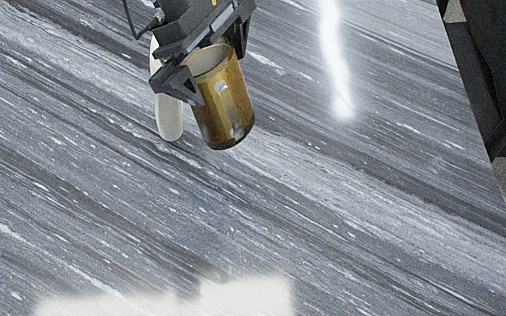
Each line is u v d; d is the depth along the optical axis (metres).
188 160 0.816
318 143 0.855
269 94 0.899
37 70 0.878
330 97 0.907
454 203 0.820
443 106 0.919
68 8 0.956
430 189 0.829
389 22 1.015
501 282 0.761
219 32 0.605
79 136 0.821
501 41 1.143
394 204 0.809
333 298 0.724
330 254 0.757
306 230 0.773
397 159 0.853
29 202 0.757
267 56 0.943
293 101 0.896
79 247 0.729
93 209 0.760
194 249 0.742
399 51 0.978
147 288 0.708
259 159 0.829
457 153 0.870
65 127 0.827
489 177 0.851
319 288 0.729
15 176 0.776
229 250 0.746
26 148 0.802
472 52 1.487
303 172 0.824
